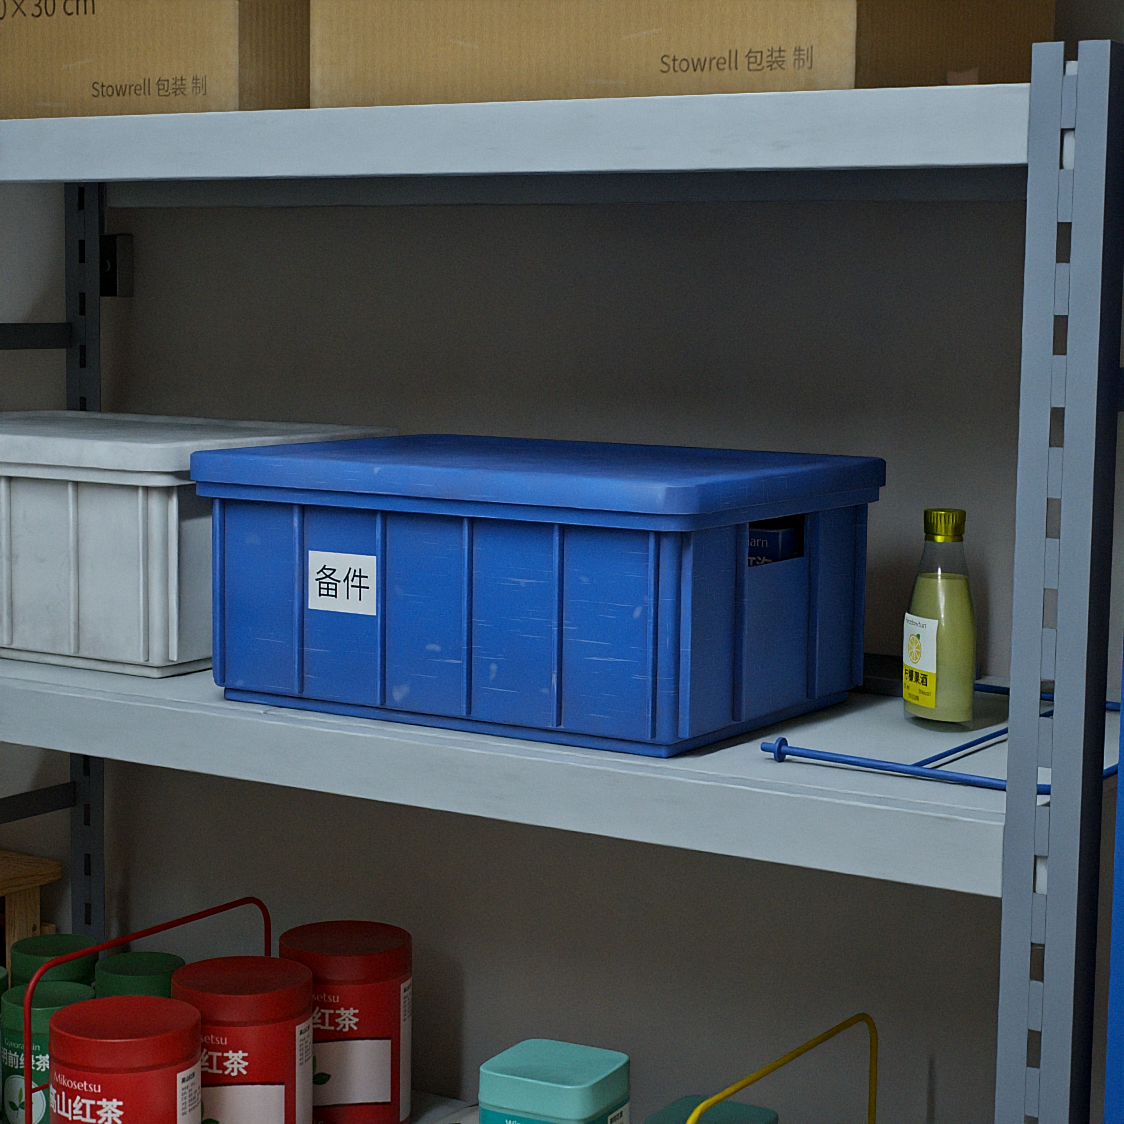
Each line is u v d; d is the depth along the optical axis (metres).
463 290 2.124
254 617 1.669
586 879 2.109
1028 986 1.341
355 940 2.085
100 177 1.664
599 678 1.520
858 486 1.664
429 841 2.198
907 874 1.379
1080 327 1.291
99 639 1.804
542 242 2.075
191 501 1.791
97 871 2.349
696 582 1.510
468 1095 2.200
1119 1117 1.319
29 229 2.399
